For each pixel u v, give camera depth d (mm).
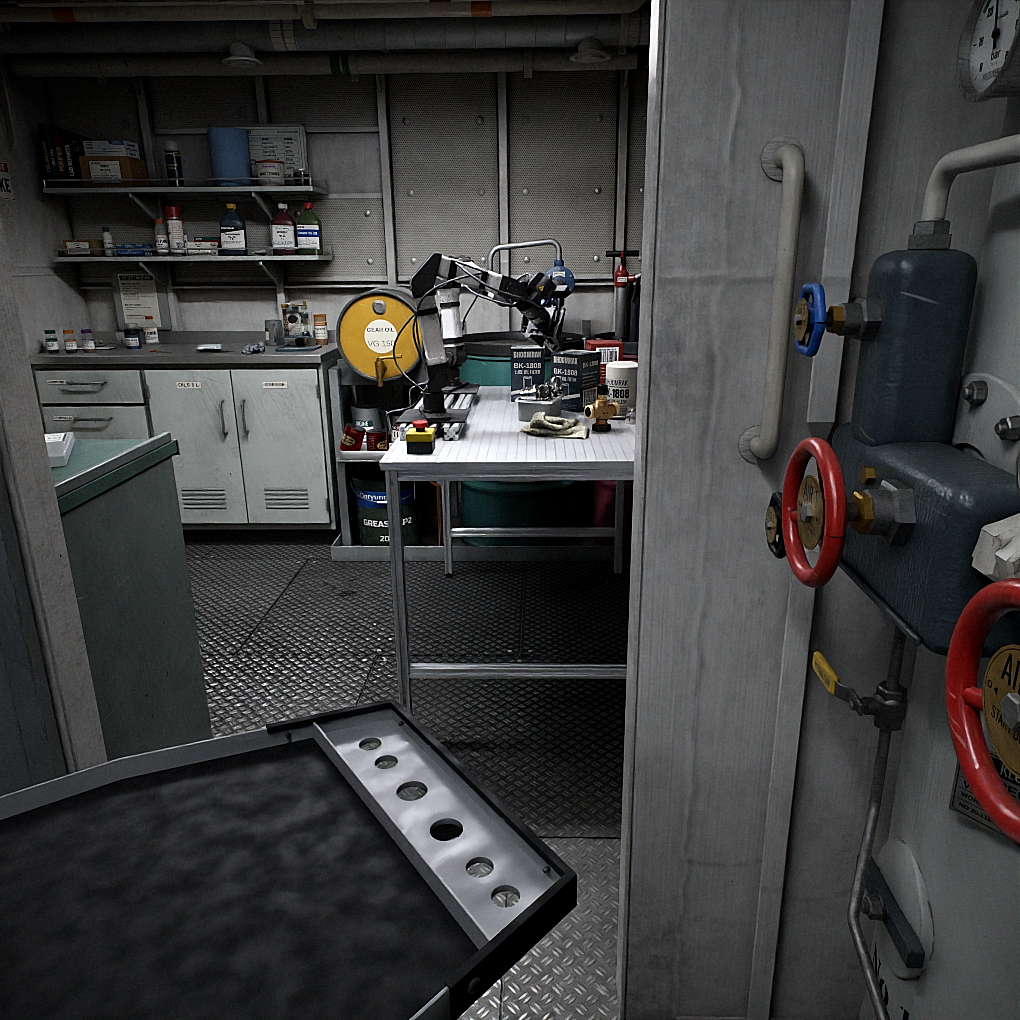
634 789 1277
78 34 2947
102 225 3873
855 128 931
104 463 1481
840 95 965
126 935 717
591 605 3108
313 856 807
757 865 1313
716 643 1192
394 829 822
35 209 3617
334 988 662
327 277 3914
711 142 985
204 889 767
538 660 2691
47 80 3687
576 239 3830
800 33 947
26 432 1161
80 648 1296
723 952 1369
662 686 1217
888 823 1280
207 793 904
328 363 3604
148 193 3623
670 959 1377
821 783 1261
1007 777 762
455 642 2822
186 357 3476
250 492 3669
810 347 789
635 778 1270
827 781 1260
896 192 996
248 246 3833
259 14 2776
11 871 794
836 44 949
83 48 2988
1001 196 744
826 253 973
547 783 2065
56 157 3536
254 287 3906
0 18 2808
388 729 1018
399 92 3658
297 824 852
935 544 675
